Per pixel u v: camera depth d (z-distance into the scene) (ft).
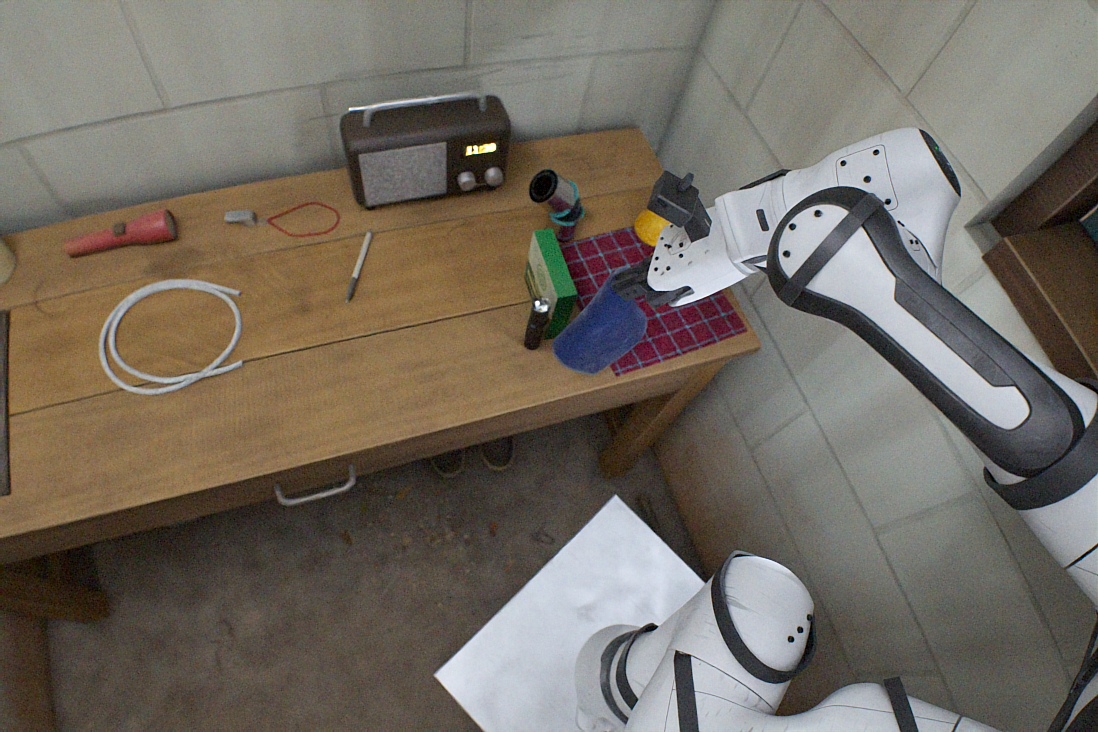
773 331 3.441
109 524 2.597
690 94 3.643
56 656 4.075
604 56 3.317
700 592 1.859
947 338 1.200
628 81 3.540
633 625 2.801
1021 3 1.689
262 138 3.072
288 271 3.000
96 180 2.910
